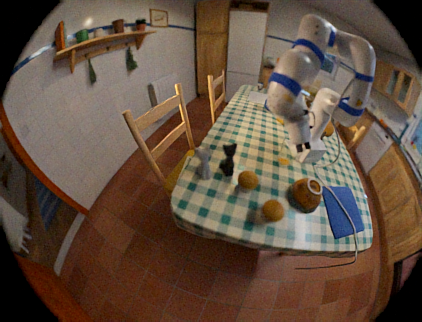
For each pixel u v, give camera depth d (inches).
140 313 15.68
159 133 69.58
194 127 73.69
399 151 20.49
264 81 77.46
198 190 13.94
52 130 17.13
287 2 36.01
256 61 66.93
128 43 29.64
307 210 11.69
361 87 5.57
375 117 41.69
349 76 55.80
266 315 17.63
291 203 12.90
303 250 9.31
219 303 21.63
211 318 18.05
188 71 81.96
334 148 20.38
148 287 22.74
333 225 10.30
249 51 63.26
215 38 64.10
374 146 41.80
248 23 48.68
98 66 25.07
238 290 24.39
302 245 9.59
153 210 40.11
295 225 11.14
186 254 31.47
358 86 5.79
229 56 68.21
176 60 64.59
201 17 52.87
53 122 16.81
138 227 35.33
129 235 32.92
